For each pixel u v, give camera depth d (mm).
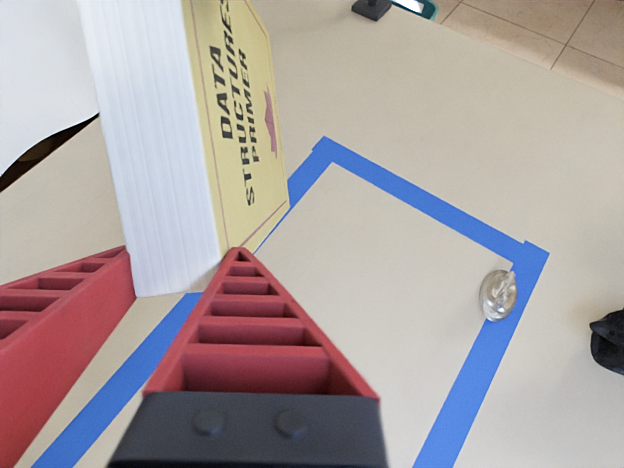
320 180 629
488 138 680
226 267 111
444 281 555
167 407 61
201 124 114
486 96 727
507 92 733
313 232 585
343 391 70
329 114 696
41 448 447
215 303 93
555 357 510
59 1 559
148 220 118
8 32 526
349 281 551
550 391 490
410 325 524
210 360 74
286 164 642
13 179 822
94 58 110
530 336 522
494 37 2217
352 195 618
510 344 516
